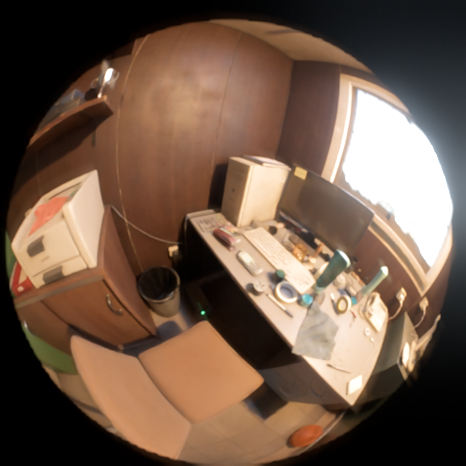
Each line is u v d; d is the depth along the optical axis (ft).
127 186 2.000
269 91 1.935
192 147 2.243
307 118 2.167
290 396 1.622
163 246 3.274
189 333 2.066
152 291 3.602
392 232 1.451
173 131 1.851
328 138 2.038
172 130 1.829
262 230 2.821
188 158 2.350
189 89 1.386
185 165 2.411
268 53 0.966
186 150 2.223
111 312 1.600
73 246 0.762
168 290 3.775
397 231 1.455
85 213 0.930
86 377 0.281
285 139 2.920
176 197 2.735
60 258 0.682
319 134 2.160
